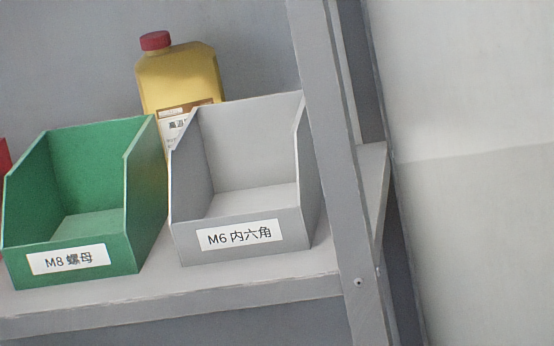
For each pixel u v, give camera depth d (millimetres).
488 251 1992
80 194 1888
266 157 1841
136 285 1634
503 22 1881
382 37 1907
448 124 1937
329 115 1499
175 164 1687
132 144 1730
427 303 2029
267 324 2069
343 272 1557
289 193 1811
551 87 1903
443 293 2021
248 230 1623
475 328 2034
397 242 1989
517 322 2023
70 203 1894
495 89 1913
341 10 1887
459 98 1923
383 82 1927
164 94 1844
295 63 1933
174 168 1679
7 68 1982
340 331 2060
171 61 1836
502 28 1884
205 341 2090
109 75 1969
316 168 1759
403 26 1898
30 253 1663
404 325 2031
